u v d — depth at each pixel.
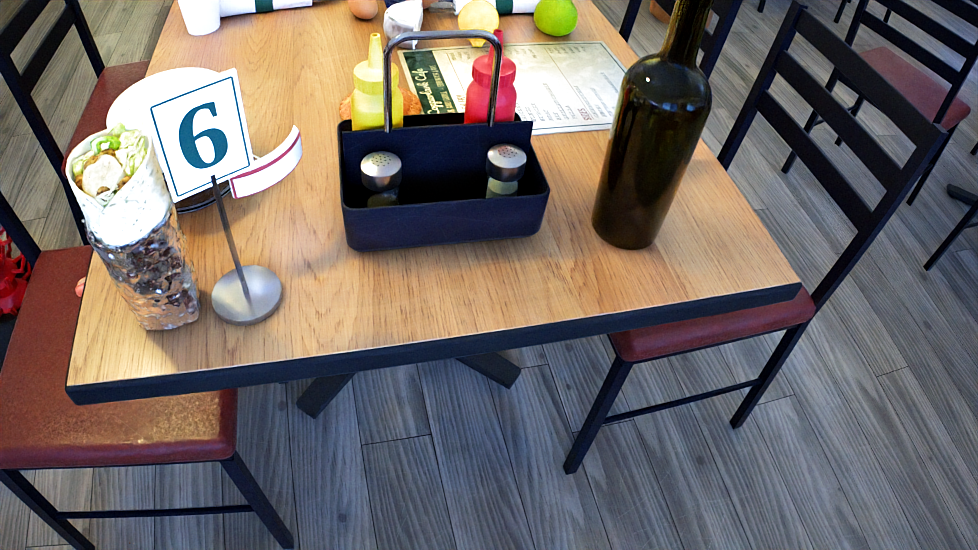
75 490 1.109
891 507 1.228
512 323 0.569
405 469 1.240
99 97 1.234
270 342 0.532
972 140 2.465
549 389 1.395
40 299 0.863
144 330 0.525
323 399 1.290
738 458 1.307
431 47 0.888
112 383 0.488
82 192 0.398
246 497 0.903
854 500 1.241
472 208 0.584
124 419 0.753
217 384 0.519
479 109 0.605
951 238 1.672
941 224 1.968
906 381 1.477
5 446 0.697
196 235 0.607
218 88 0.404
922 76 1.746
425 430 1.303
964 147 2.401
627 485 1.252
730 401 1.406
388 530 1.151
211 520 1.119
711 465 1.293
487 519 1.184
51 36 1.069
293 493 1.180
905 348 1.555
